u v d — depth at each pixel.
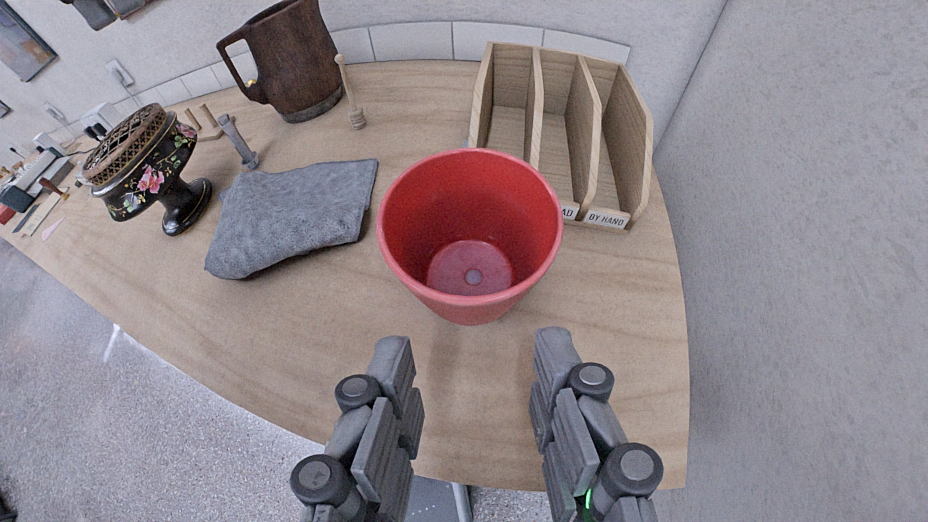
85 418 0.881
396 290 0.251
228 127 0.279
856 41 0.094
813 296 0.149
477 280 0.240
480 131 0.252
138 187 0.207
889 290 0.088
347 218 0.261
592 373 0.081
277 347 0.230
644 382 0.197
